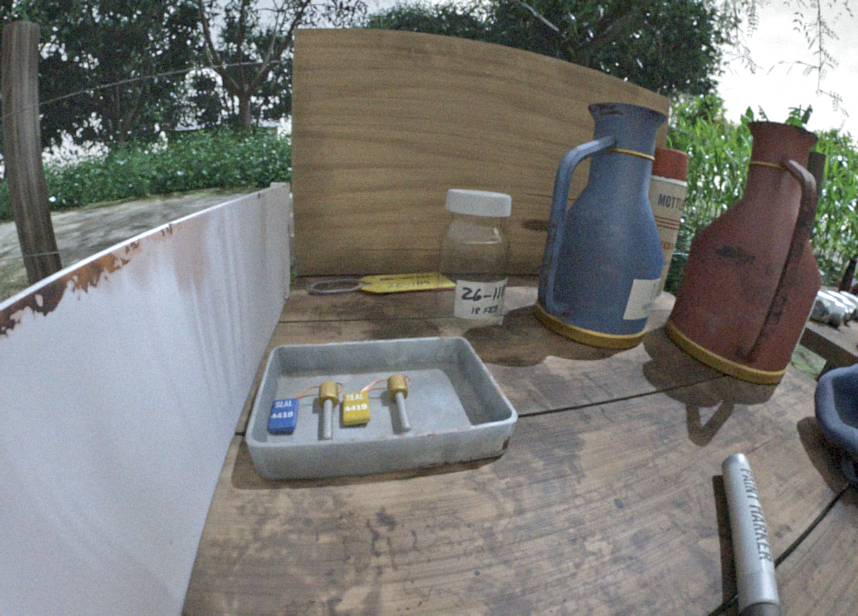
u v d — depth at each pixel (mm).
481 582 106
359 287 372
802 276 179
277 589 97
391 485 149
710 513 120
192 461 117
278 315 308
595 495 141
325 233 397
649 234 248
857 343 292
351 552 116
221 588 92
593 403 212
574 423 191
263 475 140
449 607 97
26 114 339
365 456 145
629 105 215
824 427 134
